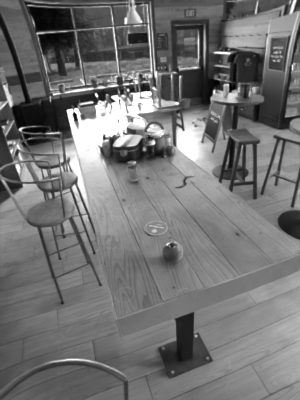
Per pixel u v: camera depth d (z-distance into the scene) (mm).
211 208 1191
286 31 4385
